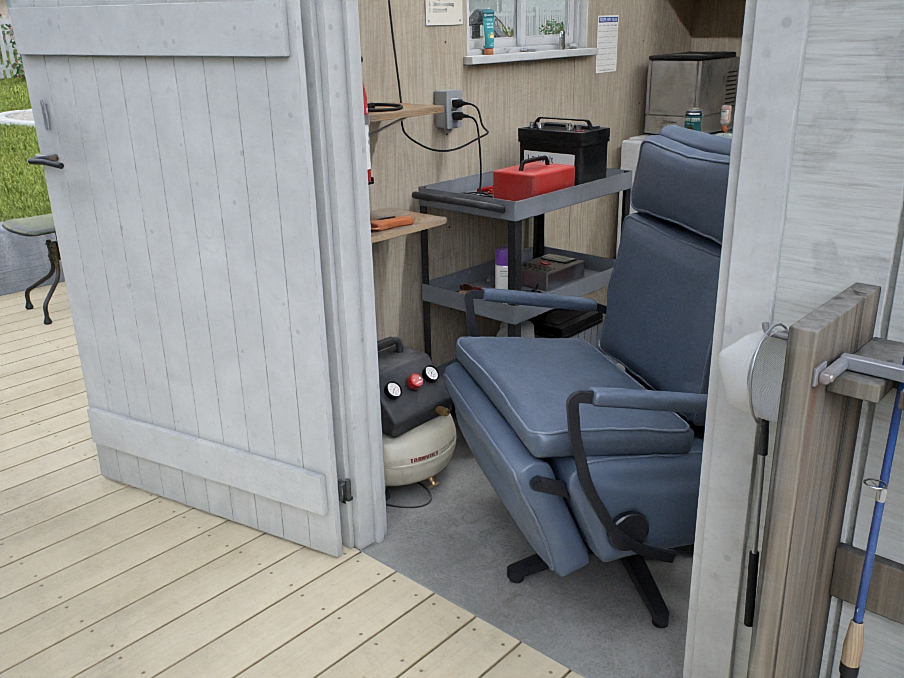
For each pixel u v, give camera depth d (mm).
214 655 1921
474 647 1924
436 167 2805
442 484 2600
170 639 1975
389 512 2458
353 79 1894
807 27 1172
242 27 1819
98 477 2691
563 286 2956
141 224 2211
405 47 2588
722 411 1413
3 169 6850
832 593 1364
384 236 2347
